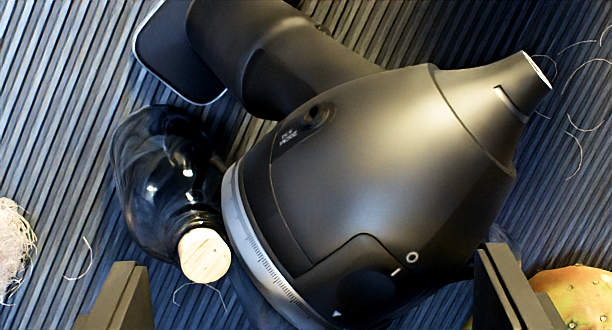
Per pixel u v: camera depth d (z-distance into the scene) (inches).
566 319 14.46
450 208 5.63
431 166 5.56
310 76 7.60
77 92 11.92
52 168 12.20
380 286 5.82
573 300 14.70
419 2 13.28
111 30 11.76
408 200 5.55
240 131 13.03
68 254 12.79
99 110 12.13
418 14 13.35
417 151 5.56
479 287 7.07
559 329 6.31
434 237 5.66
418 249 5.66
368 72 7.11
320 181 5.66
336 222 5.61
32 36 11.42
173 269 13.52
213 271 9.23
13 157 11.95
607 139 15.71
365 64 7.31
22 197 12.21
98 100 12.07
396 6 13.17
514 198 15.46
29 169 12.09
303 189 5.71
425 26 13.48
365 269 5.68
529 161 15.26
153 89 12.29
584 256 16.64
